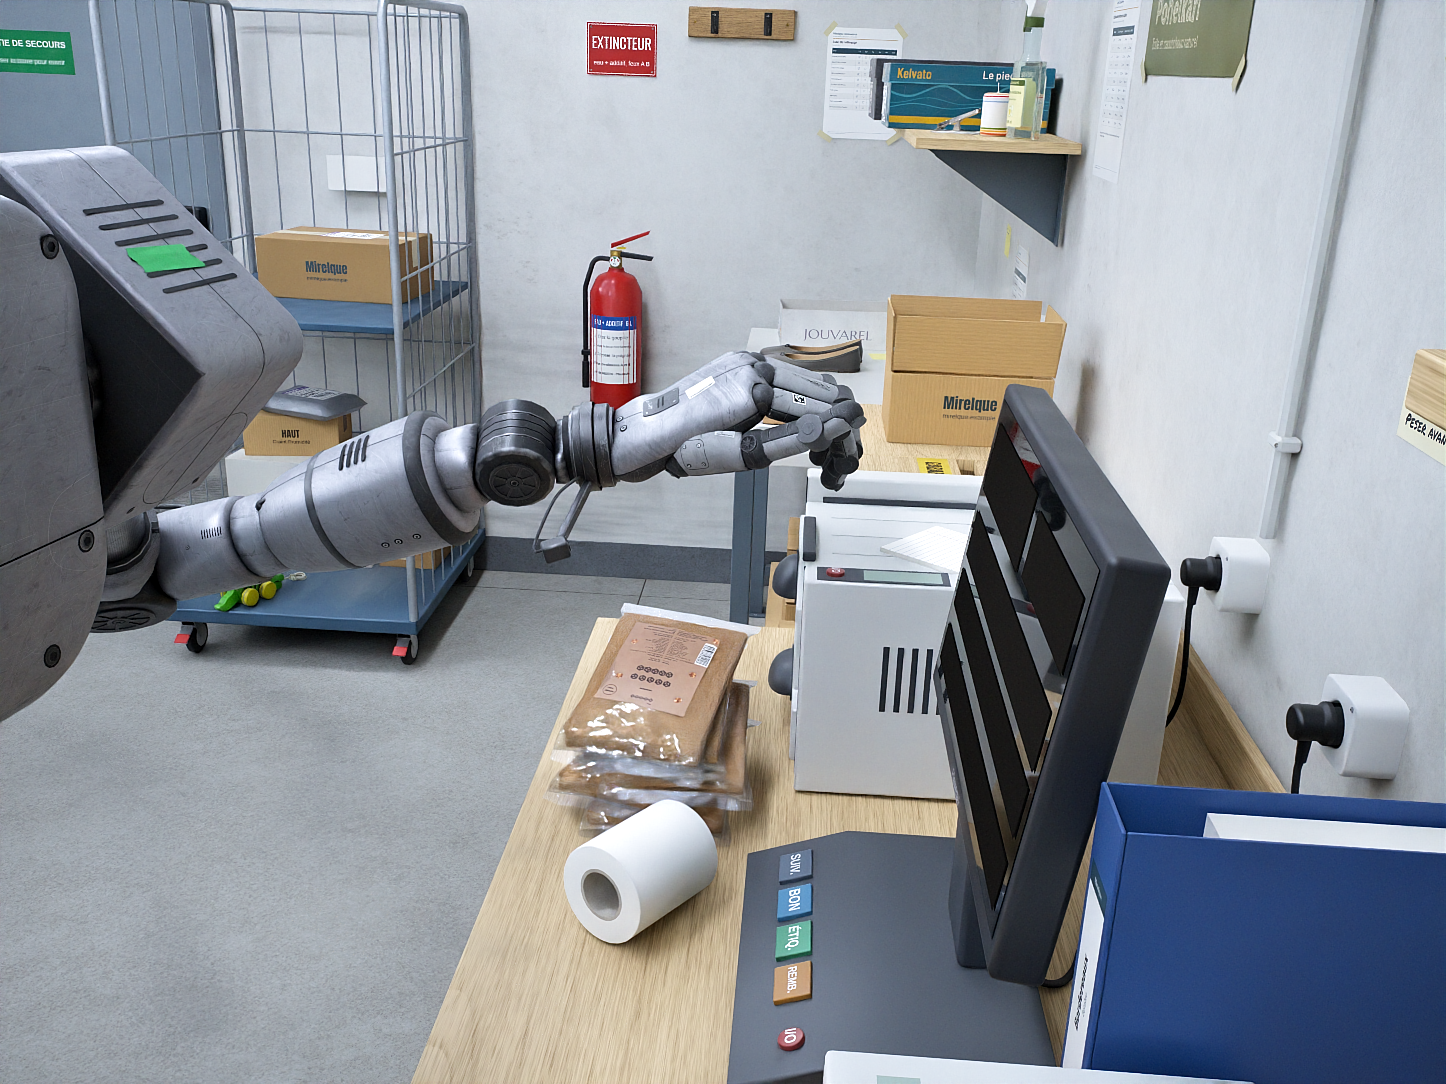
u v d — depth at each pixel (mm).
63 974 2409
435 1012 2345
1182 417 1721
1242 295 1511
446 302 4066
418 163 3931
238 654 3692
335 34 3782
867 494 1588
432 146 3484
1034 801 784
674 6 3738
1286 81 1409
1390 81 1154
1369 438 1155
